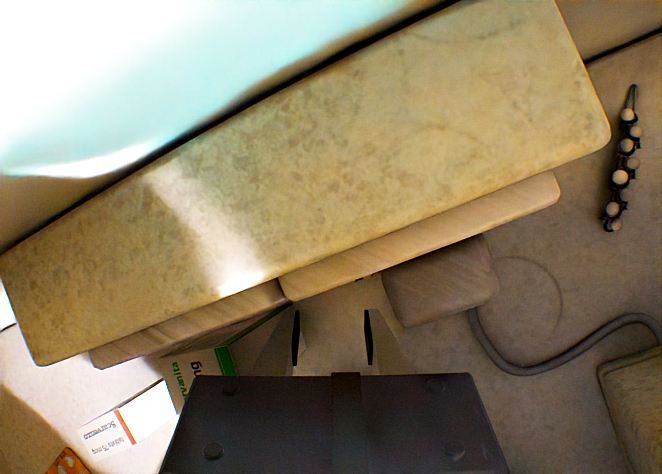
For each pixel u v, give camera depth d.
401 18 0.108
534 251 0.274
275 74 0.114
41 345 0.154
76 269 0.145
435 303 0.147
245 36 0.089
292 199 0.119
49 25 0.061
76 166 0.117
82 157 0.113
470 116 0.104
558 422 0.281
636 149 0.249
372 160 0.112
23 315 0.156
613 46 0.244
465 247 0.142
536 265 0.275
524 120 0.101
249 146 0.121
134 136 0.115
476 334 0.284
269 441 0.135
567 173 0.263
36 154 0.099
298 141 0.117
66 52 0.069
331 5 0.089
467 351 0.293
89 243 0.142
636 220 0.254
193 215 0.129
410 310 0.149
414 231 0.124
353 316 0.314
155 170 0.131
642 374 0.228
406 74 0.107
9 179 0.106
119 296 0.140
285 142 0.118
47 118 0.086
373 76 0.110
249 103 0.127
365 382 0.160
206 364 0.243
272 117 0.118
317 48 0.108
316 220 0.118
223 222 0.126
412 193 0.110
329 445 0.134
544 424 0.283
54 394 0.413
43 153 0.101
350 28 0.104
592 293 0.266
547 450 0.285
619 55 0.246
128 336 0.158
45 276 0.150
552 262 0.272
